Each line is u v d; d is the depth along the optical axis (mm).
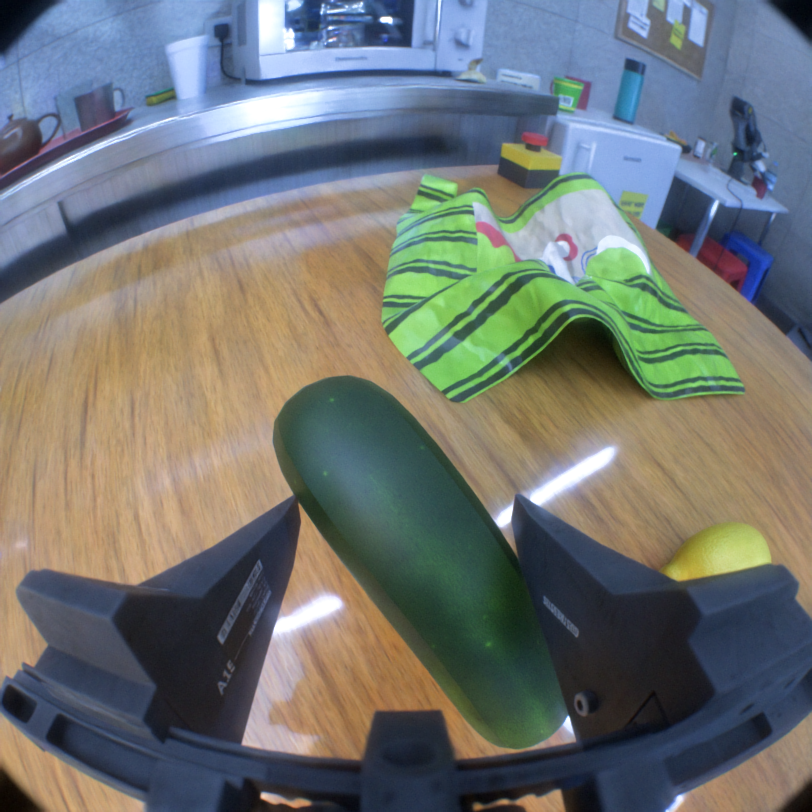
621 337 234
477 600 99
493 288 258
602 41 1036
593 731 66
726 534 156
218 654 69
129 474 209
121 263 368
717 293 400
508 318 262
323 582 183
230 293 325
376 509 104
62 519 183
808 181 1235
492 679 96
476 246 346
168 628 55
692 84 1343
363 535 103
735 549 147
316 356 279
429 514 104
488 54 980
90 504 193
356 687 152
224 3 554
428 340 281
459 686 99
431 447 118
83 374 259
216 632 70
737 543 148
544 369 284
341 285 335
